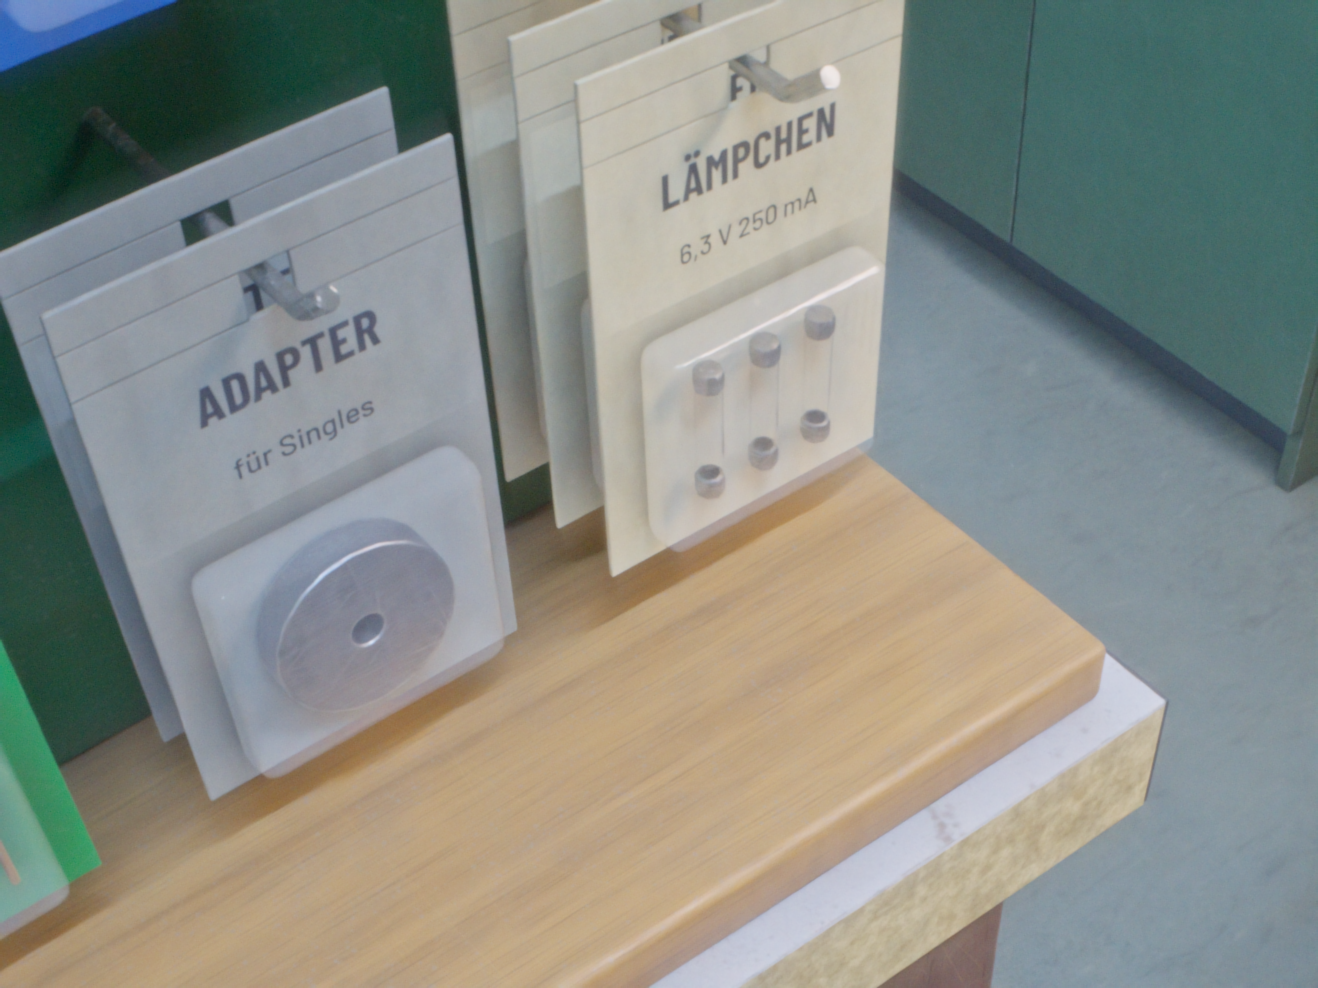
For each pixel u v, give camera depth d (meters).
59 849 0.346
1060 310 2.060
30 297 0.286
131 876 0.396
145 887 0.394
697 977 0.404
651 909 0.392
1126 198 1.816
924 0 1.881
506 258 0.372
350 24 0.338
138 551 0.311
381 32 0.343
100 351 0.279
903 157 2.050
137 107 0.321
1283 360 1.772
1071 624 0.439
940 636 0.436
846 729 0.420
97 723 0.411
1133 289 1.881
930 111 1.972
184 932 0.388
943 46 1.899
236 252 0.283
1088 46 1.741
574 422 0.389
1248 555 1.843
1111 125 1.777
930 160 2.017
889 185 0.370
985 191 1.975
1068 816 0.456
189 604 0.326
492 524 0.364
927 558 0.450
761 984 0.410
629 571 0.447
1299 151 1.615
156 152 0.330
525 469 0.418
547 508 0.459
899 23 0.340
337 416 0.319
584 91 0.305
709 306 0.361
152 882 0.395
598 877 0.396
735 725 0.420
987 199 1.980
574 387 0.382
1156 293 1.858
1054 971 1.563
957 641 0.435
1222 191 1.713
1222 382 1.854
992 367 2.001
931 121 1.980
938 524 0.457
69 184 0.323
